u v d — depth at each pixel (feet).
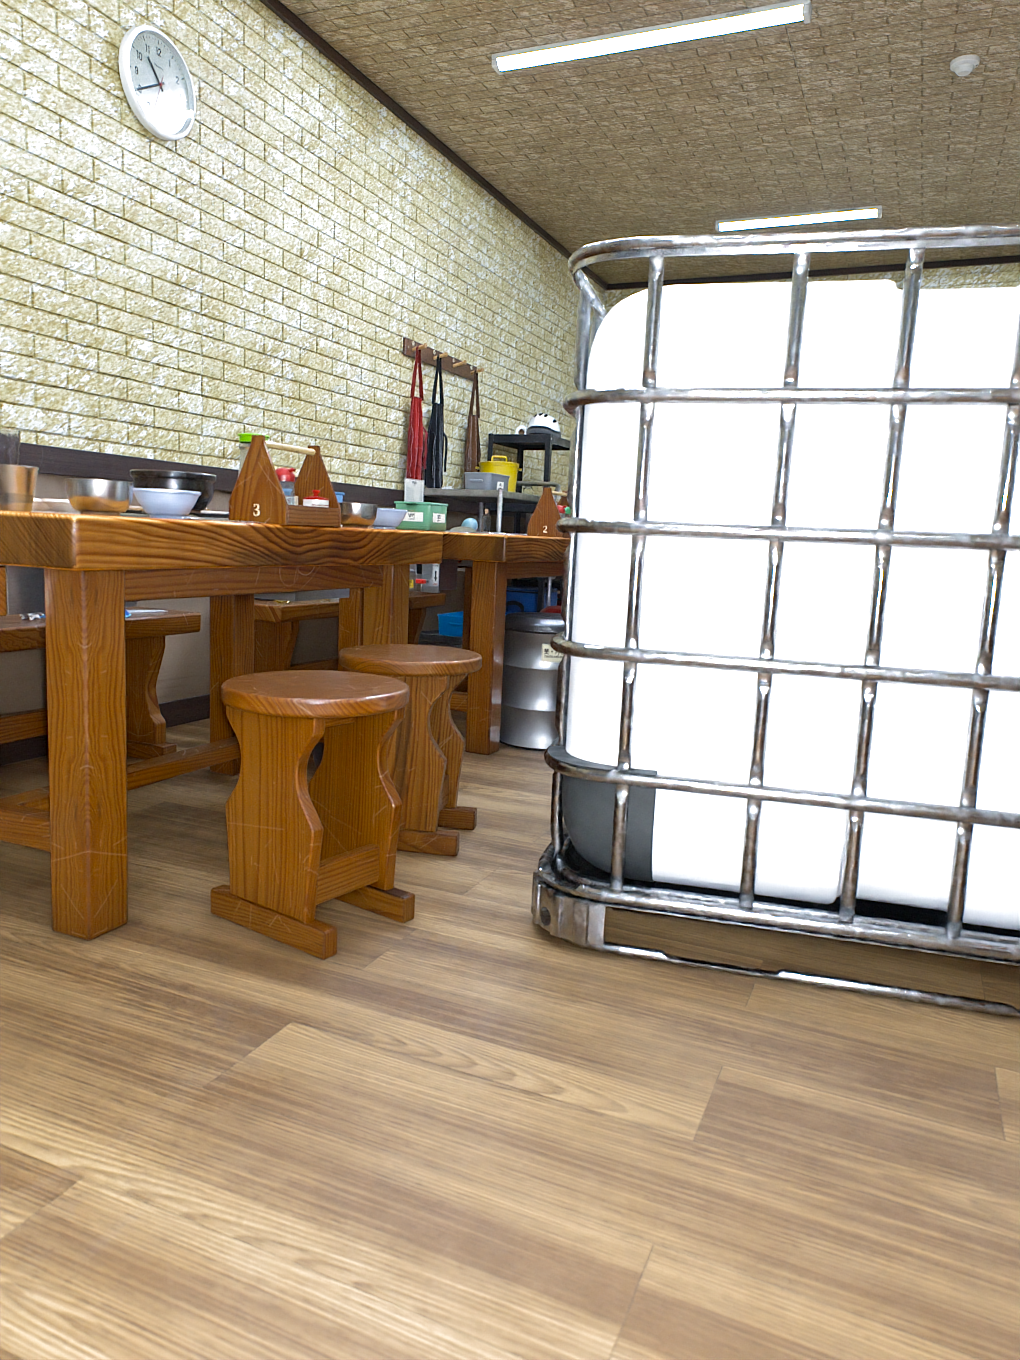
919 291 4.606
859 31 11.407
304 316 12.399
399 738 6.895
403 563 7.681
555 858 5.936
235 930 5.522
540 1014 4.715
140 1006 4.626
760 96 13.110
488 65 12.583
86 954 5.147
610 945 5.413
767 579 4.946
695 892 5.587
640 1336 2.860
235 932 5.495
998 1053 4.574
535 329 19.364
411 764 6.907
